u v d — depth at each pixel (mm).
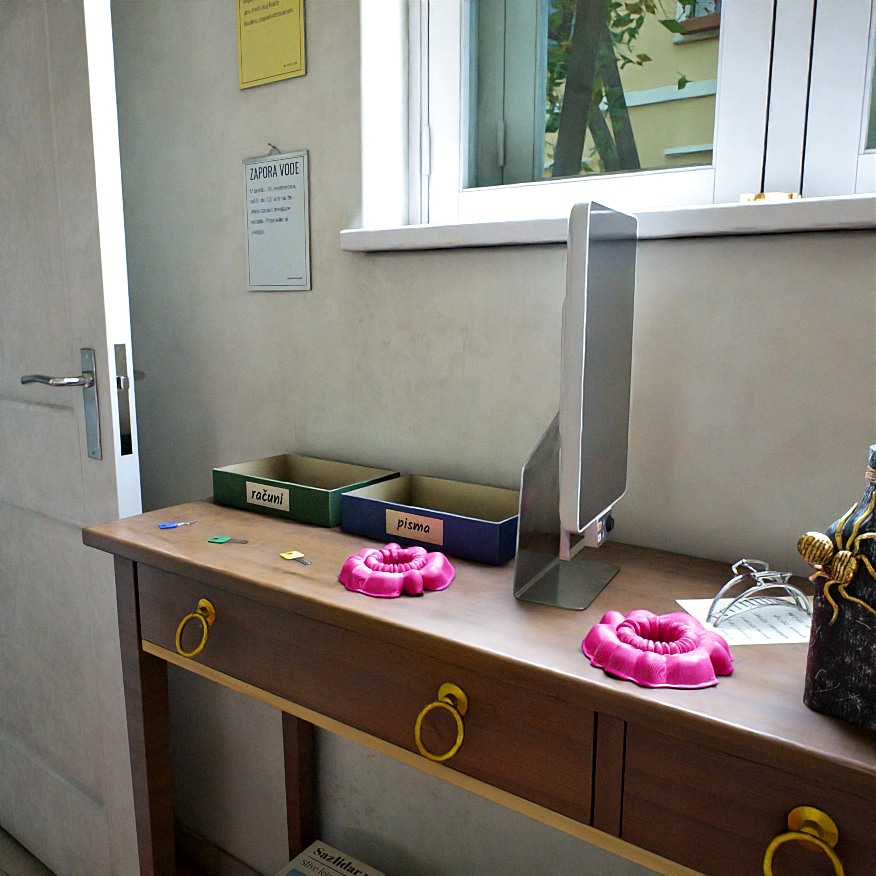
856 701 563
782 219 809
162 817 1124
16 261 1398
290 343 1295
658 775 635
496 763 730
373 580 812
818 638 577
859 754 527
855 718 564
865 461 821
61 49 1210
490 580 854
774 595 812
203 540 996
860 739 545
